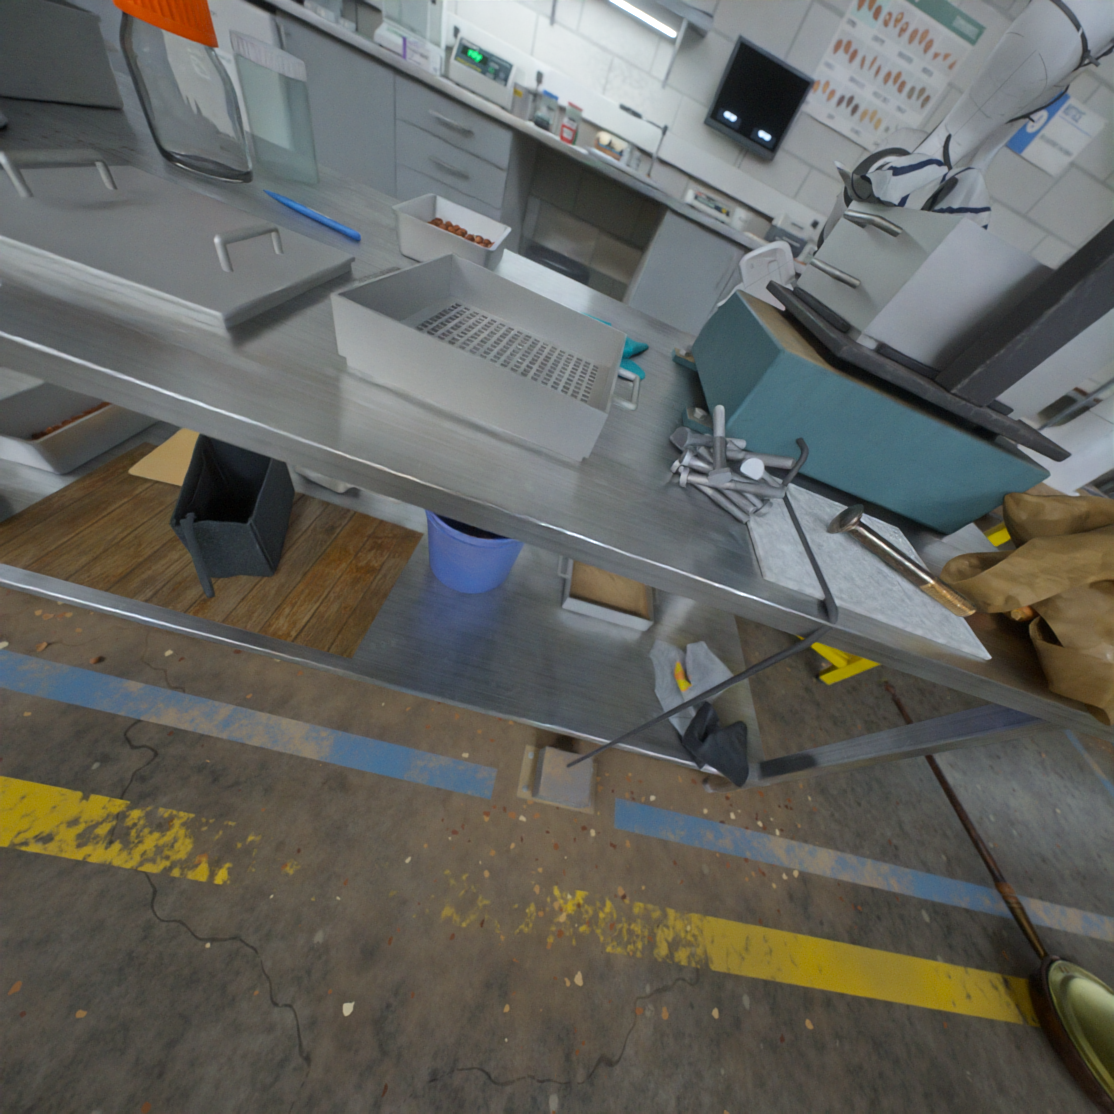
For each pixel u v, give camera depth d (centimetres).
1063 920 105.8
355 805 71.7
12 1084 45.3
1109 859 126.1
